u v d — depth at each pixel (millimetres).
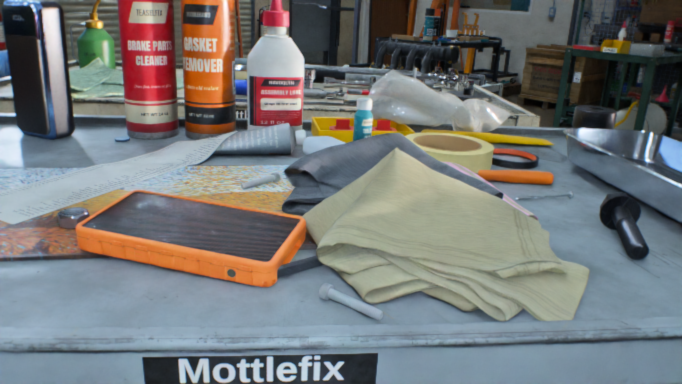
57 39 631
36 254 363
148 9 633
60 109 653
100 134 697
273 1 665
